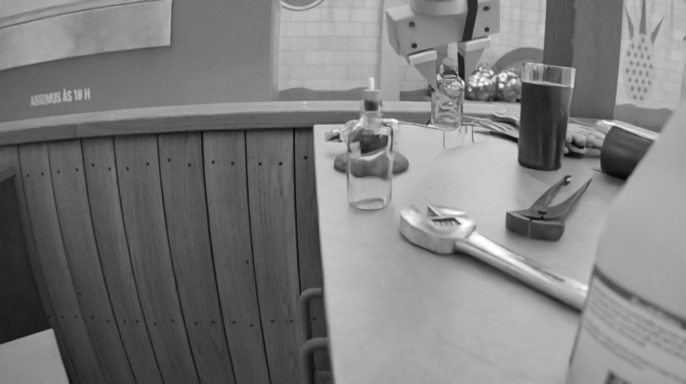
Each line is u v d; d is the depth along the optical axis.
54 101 2.333
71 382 0.871
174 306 0.917
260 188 0.888
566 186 0.509
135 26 2.369
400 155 0.540
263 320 0.979
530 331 0.234
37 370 0.316
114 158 0.790
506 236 0.360
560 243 0.351
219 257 0.910
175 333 0.937
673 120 0.138
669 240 0.133
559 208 0.396
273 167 0.882
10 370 0.299
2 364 0.302
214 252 0.904
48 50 2.186
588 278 0.294
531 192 0.478
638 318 0.144
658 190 0.140
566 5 0.939
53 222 0.783
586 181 0.495
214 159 0.847
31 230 0.773
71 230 0.801
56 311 0.841
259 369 1.018
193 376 0.983
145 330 0.917
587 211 0.428
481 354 0.214
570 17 0.929
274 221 0.916
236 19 2.599
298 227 0.931
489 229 0.373
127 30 2.358
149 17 2.383
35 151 0.727
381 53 6.034
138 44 2.414
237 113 0.814
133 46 2.407
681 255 0.129
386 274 0.290
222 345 0.974
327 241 0.332
